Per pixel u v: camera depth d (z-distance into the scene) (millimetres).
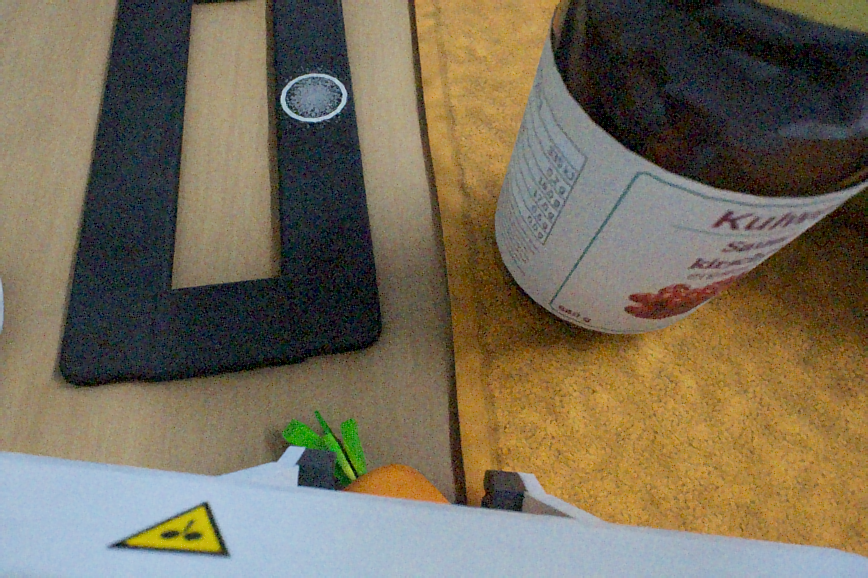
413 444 175
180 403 180
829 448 172
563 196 129
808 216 108
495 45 258
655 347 187
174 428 176
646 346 187
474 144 229
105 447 173
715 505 164
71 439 174
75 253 206
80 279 193
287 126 228
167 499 90
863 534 161
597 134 108
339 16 262
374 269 199
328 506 95
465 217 211
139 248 199
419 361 188
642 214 114
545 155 128
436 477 170
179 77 241
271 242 209
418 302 198
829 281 201
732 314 194
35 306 195
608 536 95
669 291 139
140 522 82
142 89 237
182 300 190
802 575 89
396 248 209
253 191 221
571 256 142
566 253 143
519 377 181
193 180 223
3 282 199
